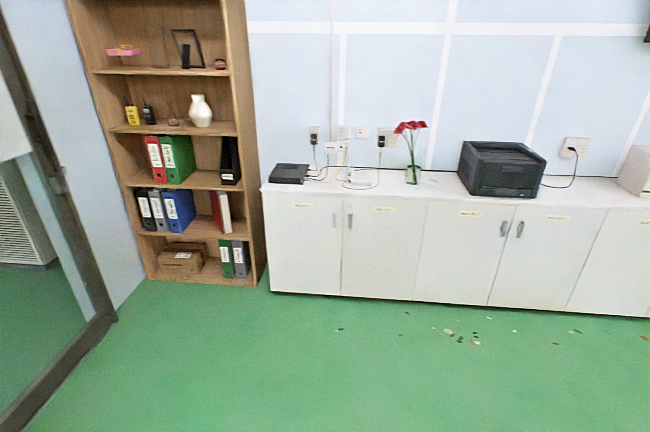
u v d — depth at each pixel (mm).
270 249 2328
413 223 2131
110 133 2180
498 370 2001
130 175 2393
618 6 1886
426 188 2135
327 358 2066
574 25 1941
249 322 2314
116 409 1782
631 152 2111
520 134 2252
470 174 2039
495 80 2116
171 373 1969
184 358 2059
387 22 2021
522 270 2216
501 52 2043
